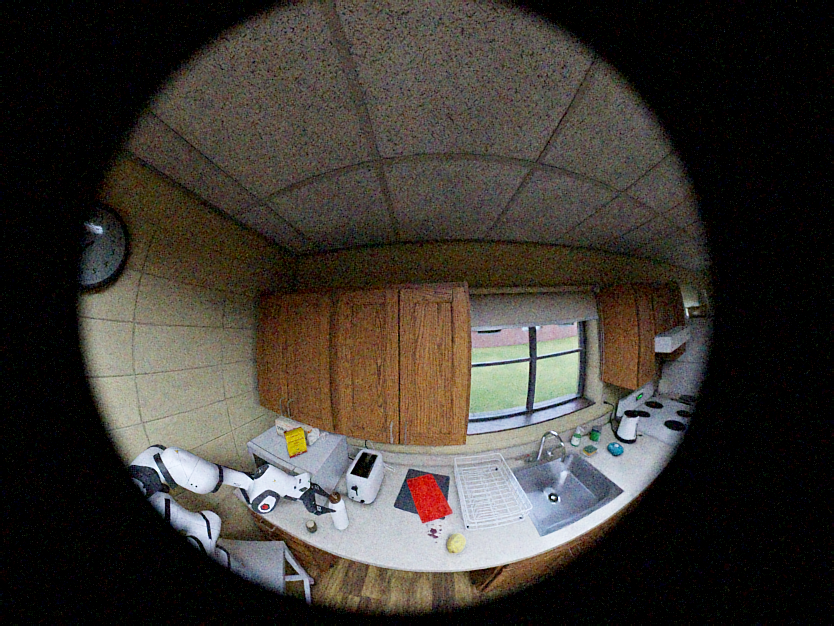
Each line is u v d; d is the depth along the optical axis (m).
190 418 0.271
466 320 0.569
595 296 0.715
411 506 0.422
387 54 0.120
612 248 0.663
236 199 0.456
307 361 0.647
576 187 0.358
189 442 0.218
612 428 0.391
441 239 0.963
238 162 0.301
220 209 0.474
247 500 0.169
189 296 0.380
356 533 0.264
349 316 0.645
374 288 0.671
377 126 0.302
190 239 0.363
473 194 0.555
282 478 0.276
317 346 0.652
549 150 0.269
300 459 0.483
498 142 0.309
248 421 0.557
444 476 0.605
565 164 0.290
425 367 0.569
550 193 0.442
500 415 0.810
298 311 0.700
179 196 0.266
